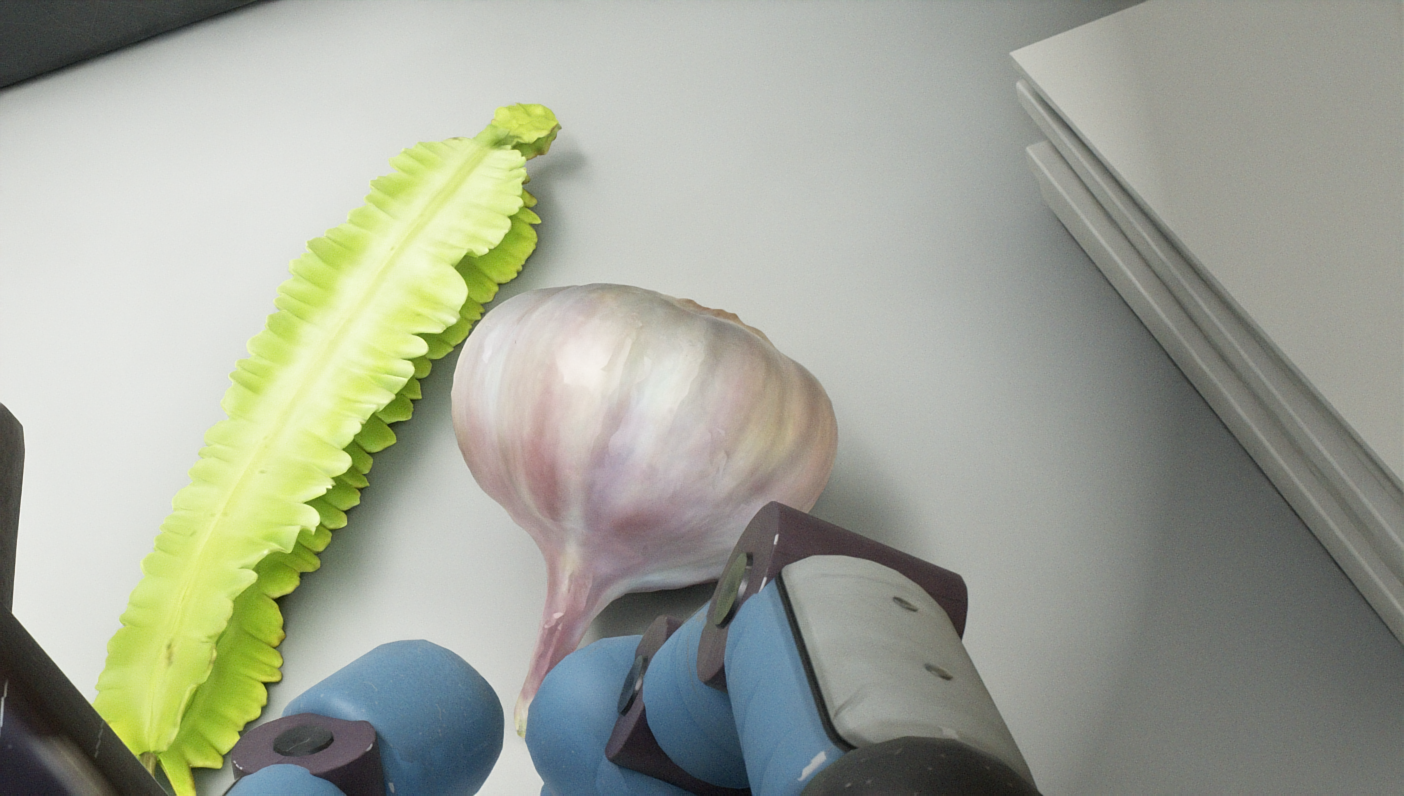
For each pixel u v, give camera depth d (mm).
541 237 434
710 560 338
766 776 164
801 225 412
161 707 357
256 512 379
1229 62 350
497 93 474
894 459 363
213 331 445
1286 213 323
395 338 401
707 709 209
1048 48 367
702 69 457
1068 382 363
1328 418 303
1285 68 345
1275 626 317
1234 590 324
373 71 495
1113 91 354
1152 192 335
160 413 432
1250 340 320
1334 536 310
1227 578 326
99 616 396
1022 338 374
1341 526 309
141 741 355
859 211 410
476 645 363
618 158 444
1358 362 299
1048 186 382
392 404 407
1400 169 322
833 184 418
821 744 159
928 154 415
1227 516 334
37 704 128
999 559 342
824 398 333
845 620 176
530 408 330
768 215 417
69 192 499
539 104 445
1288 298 311
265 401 397
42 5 524
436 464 397
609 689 236
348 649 371
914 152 417
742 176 428
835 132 429
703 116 445
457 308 408
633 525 329
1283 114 338
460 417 348
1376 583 301
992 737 158
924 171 412
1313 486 316
